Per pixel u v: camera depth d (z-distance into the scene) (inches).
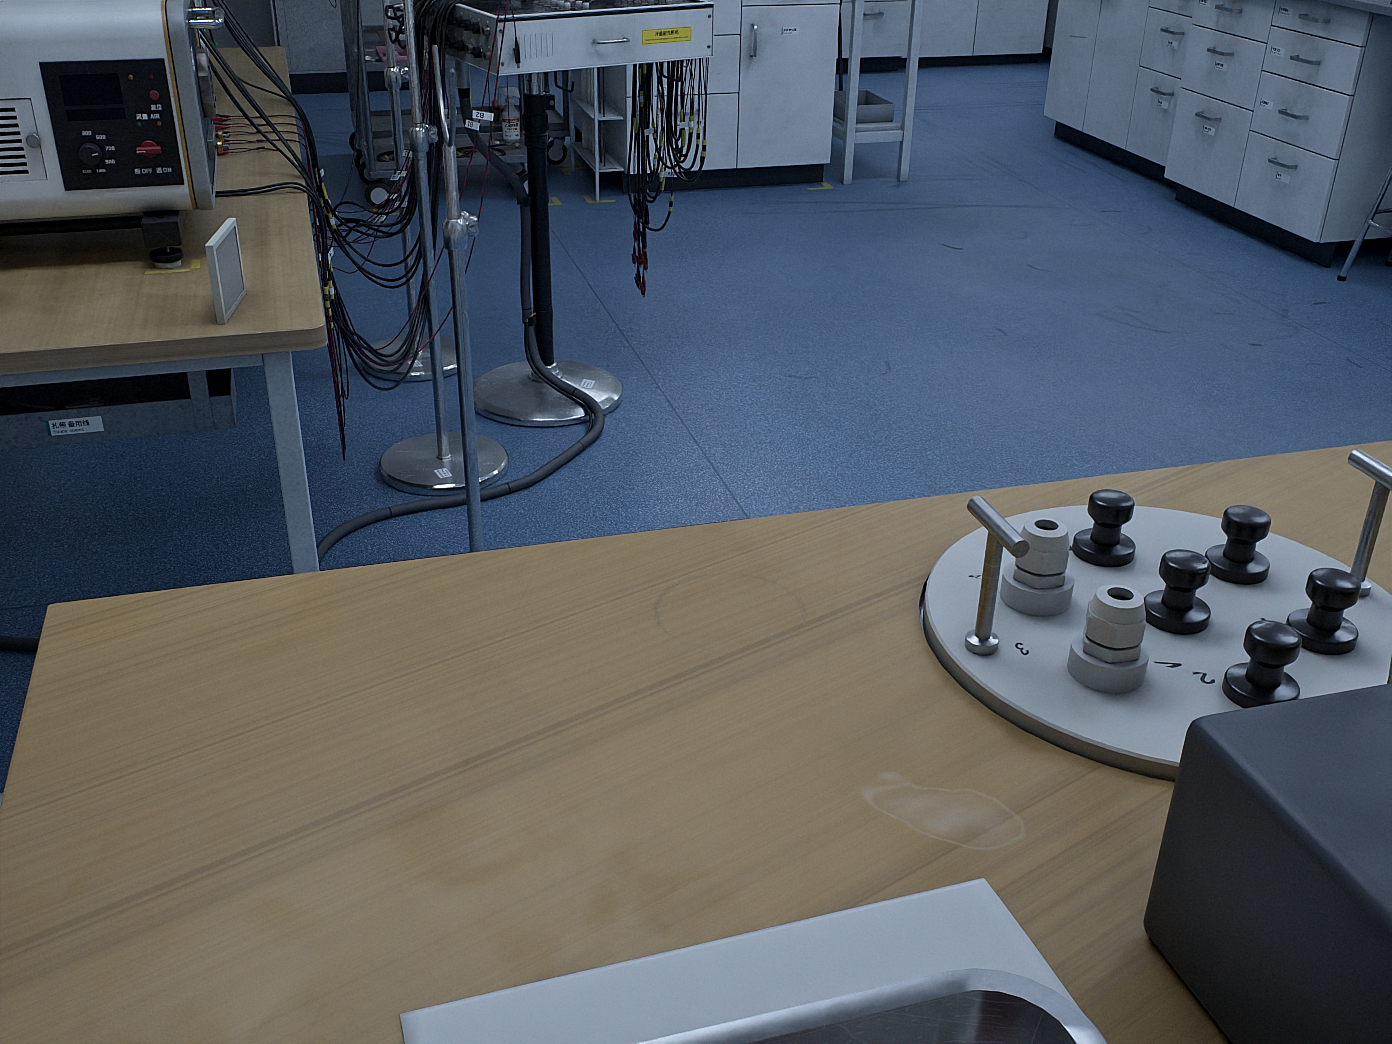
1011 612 20.67
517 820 16.71
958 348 154.60
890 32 299.10
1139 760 17.68
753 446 130.76
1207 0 195.78
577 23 108.41
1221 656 19.71
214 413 74.95
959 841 16.50
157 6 72.66
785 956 14.79
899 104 273.94
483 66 108.64
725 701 18.95
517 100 271.46
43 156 73.54
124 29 71.89
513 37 106.20
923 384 145.07
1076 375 148.00
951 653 19.69
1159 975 14.68
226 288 70.21
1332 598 19.53
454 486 120.40
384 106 264.47
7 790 17.06
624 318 161.55
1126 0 220.99
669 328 158.82
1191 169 203.85
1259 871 12.97
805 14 203.08
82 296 73.10
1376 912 11.55
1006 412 138.88
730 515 118.30
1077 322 162.82
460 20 109.56
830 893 15.69
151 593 21.22
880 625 20.74
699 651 20.04
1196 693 18.89
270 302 72.74
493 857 16.13
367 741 18.04
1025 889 15.80
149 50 72.60
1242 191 193.45
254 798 16.99
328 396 139.73
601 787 17.28
